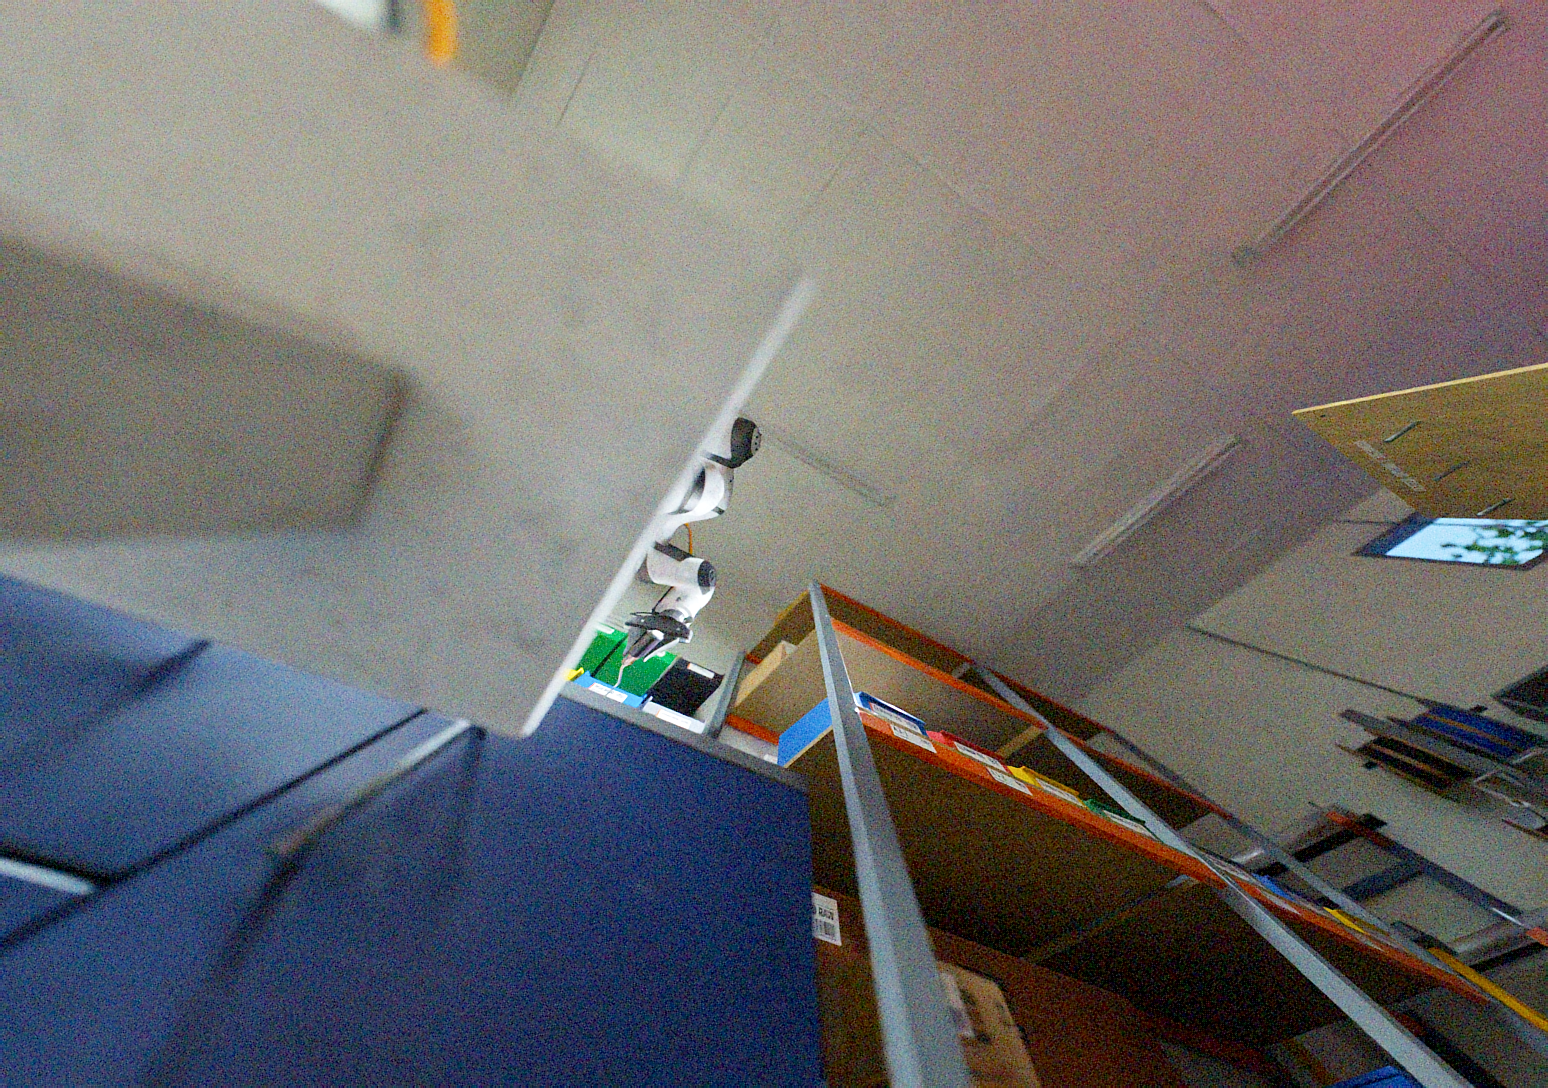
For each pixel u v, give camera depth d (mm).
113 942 137
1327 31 1598
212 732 205
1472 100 1671
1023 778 668
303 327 126
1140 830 694
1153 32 1603
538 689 202
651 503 165
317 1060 136
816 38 1615
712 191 1799
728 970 220
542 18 1583
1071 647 2691
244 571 178
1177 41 1612
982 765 587
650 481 162
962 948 552
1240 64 1635
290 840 158
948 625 2634
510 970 178
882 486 2247
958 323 1986
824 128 1717
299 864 174
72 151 125
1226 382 2078
